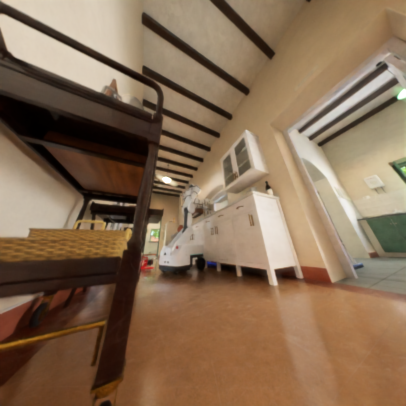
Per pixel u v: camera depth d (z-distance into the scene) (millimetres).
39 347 419
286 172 1482
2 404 262
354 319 506
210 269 1846
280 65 1793
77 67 637
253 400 252
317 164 3329
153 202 6400
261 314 570
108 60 348
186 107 2713
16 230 463
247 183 1939
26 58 410
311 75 1378
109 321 210
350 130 3763
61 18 510
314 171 3320
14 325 500
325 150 4259
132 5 1224
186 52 1873
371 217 2826
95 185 672
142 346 406
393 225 2572
